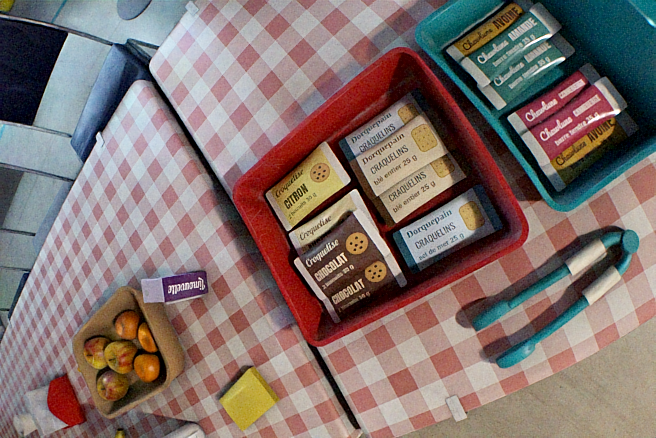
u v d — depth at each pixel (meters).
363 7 0.371
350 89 0.372
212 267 0.628
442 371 0.448
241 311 0.615
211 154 0.571
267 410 0.626
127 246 0.746
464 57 0.317
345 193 0.462
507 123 0.325
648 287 0.267
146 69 0.956
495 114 0.329
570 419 0.901
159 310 0.705
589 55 0.236
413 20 0.343
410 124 0.371
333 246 0.452
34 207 2.369
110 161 0.716
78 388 1.024
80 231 0.835
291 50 0.447
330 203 0.478
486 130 0.344
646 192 0.244
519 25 0.254
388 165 0.397
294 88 0.462
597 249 0.289
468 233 0.375
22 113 1.078
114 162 0.710
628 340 0.742
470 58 0.308
